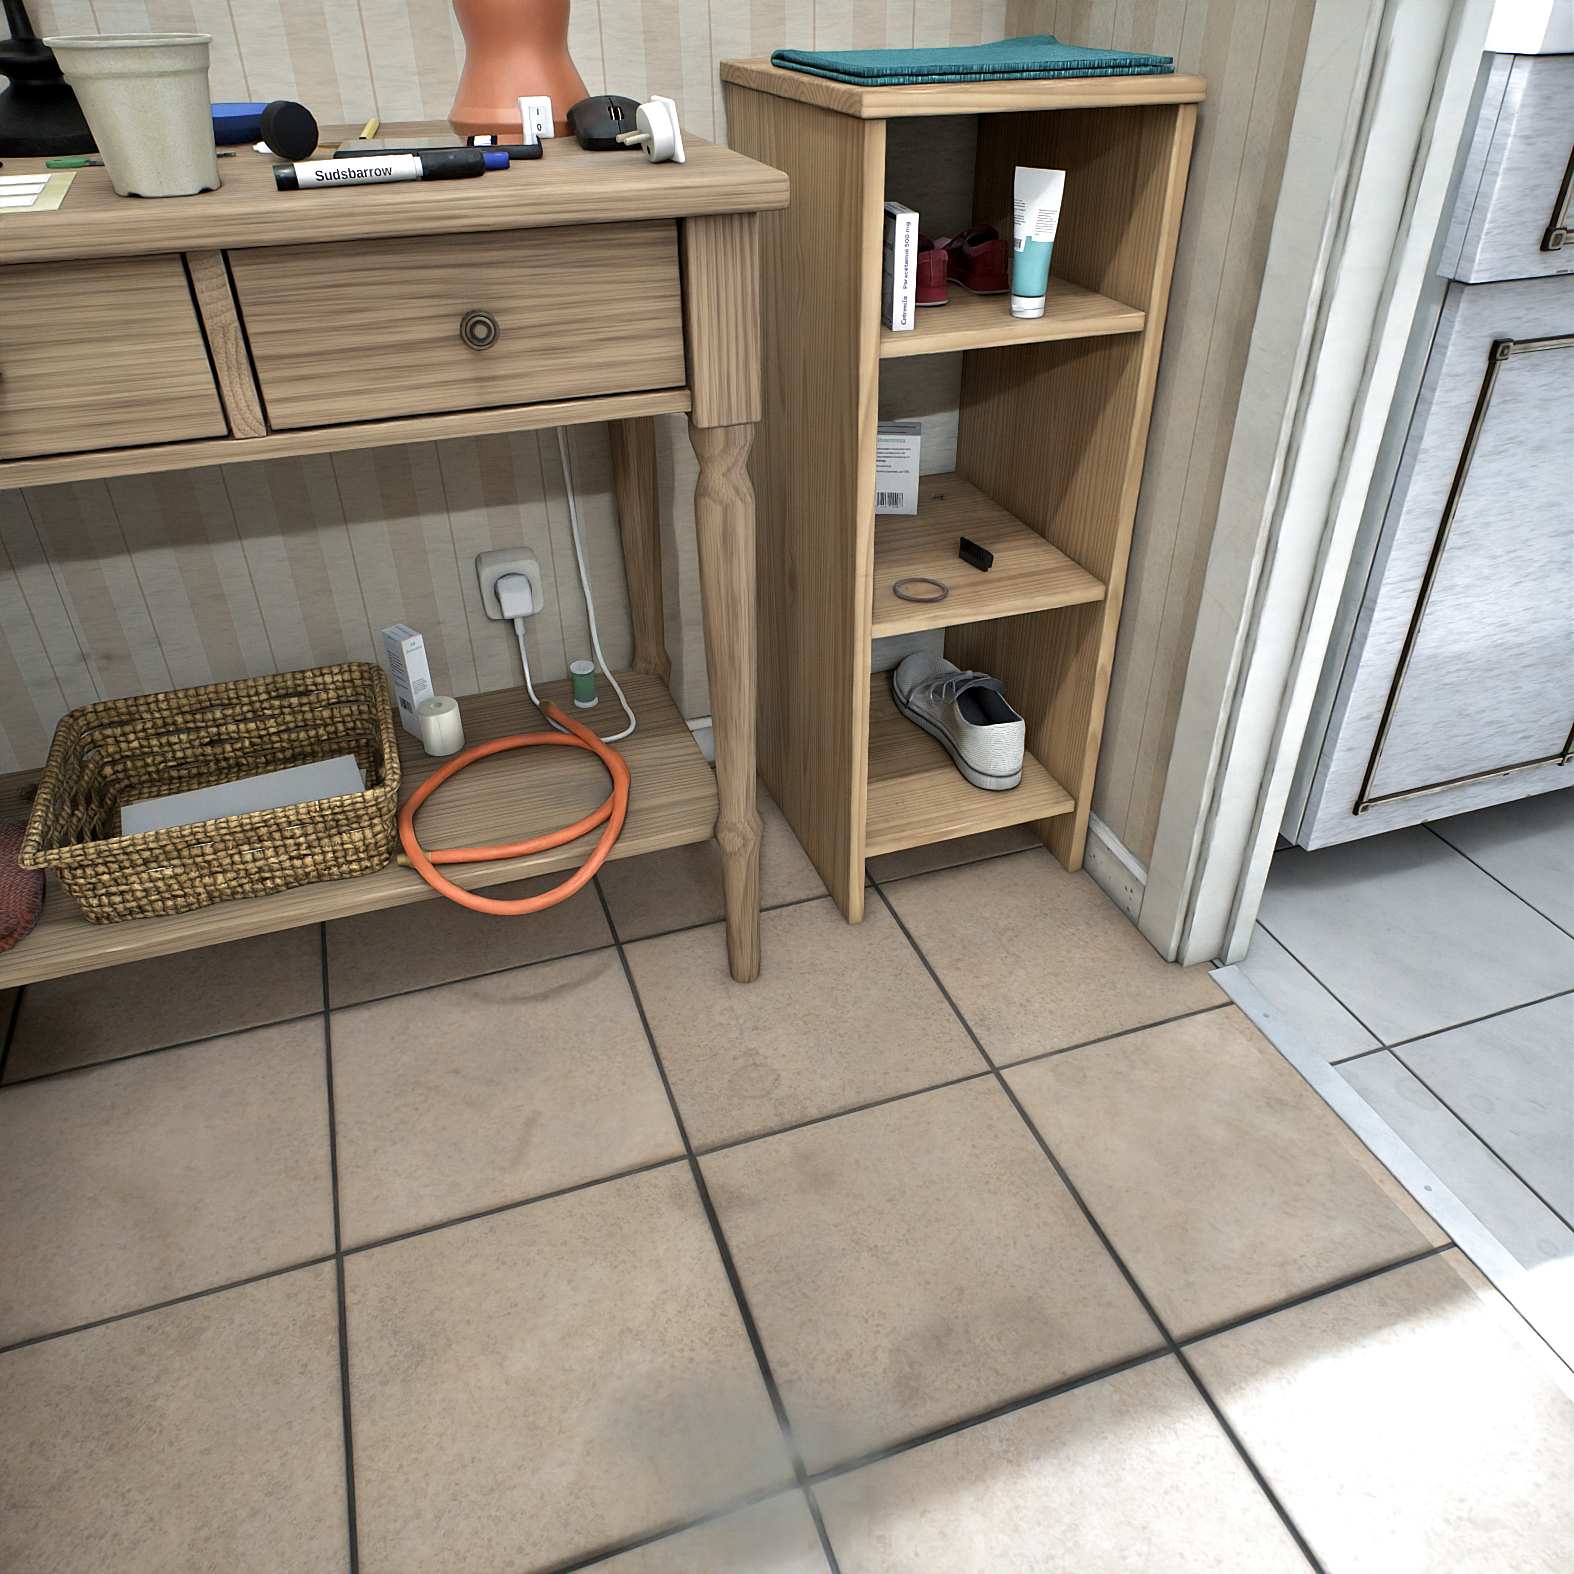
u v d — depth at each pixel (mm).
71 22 1018
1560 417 1087
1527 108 893
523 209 794
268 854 1073
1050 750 1404
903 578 1241
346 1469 869
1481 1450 872
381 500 1307
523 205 793
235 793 1216
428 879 1101
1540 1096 1140
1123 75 987
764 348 1238
